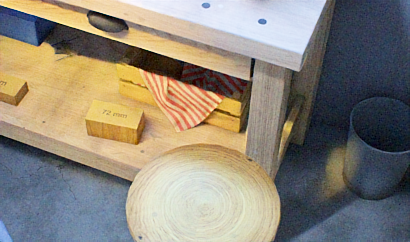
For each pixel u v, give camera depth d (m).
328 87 2.255
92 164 2.023
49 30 2.266
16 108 2.062
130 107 1.979
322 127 2.370
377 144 2.245
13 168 2.223
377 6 1.967
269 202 1.367
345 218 2.133
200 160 1.431
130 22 1.530
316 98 2.310
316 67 2.045
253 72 1.536
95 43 2.252
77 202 2.145
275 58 1.361
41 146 2.061
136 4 1.407
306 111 2.190
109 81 2.143
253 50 1.369
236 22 1.379
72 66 2.182
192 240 1.308
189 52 1.525
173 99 2.001
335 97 2.274
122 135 1.964
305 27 1.375
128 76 2.018
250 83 1.961
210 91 1.935
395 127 2.167
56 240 2.056
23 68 2.170
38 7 1.612
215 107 1.954
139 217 1.337
